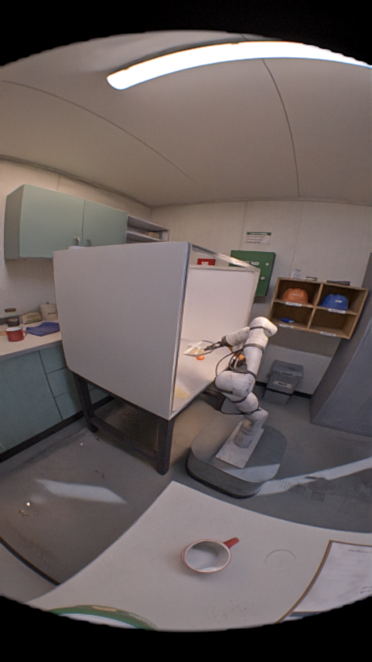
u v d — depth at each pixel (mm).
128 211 1701
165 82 284
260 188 1256
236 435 945
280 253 1553
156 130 634
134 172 1124
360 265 1295
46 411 1008
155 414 751
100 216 1209
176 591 114
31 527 477
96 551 437
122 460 1030
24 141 571
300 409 1652
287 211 1399
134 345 651
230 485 794
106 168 1043
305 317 1625
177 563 190
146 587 120
